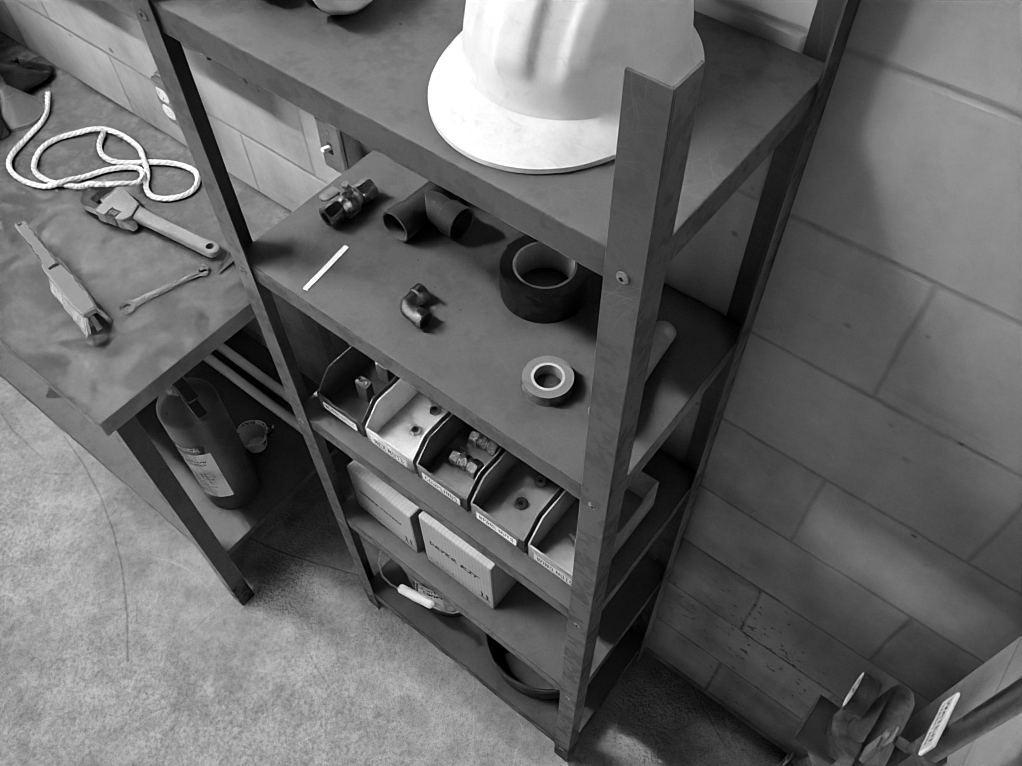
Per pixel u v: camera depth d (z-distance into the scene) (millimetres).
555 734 1930
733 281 1079
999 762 897
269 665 2124
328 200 1175
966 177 795
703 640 1870
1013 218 793
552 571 1310
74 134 1882
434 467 1425
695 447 1371
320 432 1499
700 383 1057
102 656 2141
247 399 2286
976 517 1083
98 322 1566
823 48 793
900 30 745
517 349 1090
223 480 1993
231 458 1961
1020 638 1095
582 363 1076
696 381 1059
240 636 2167
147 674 2115
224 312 1598
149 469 1652
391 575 2149
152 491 2132
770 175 926
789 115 764
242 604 2202
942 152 794
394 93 779
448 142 737
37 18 1929
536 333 1104
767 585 1533
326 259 1182
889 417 1063
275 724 2045
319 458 1601
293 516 2355
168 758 2004
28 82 1955
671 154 572
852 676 1556
